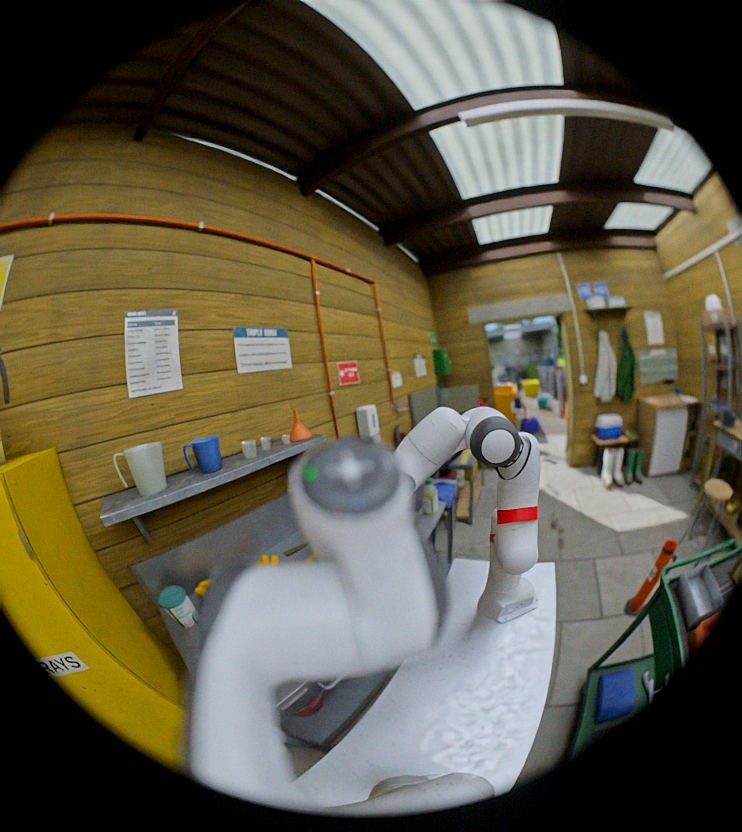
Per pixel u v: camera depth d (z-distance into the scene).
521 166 1.030
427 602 0.107
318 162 1.083
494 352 15.813
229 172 0.763
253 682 0.052
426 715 0.200
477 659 0.345
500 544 0.456
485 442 0.408
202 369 0.777
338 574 0.126
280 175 1.050
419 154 1.103
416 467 0.495
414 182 1.427
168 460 0.636
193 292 0.732
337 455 0.152
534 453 0.434
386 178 1.358
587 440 2.233
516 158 0.968
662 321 1.289
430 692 0.275
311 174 1.131
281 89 0.435
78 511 0.313
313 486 0.131
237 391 0.904
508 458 0.401
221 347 0.846
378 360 1.843
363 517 0.118
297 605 0.101
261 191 0.953
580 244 1.778
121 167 0.294
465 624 0.492
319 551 0.163
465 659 0.359
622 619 0.364
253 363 0.966
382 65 0.349
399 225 2.026
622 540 0.931
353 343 1.590
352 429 1.515
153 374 0.611
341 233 1.558
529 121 0.549
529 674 0.220
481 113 0.495
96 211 0.297
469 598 0.599
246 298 0.941
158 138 0.361
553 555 1.234
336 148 1.003
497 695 0.198
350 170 1.227
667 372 1.341
